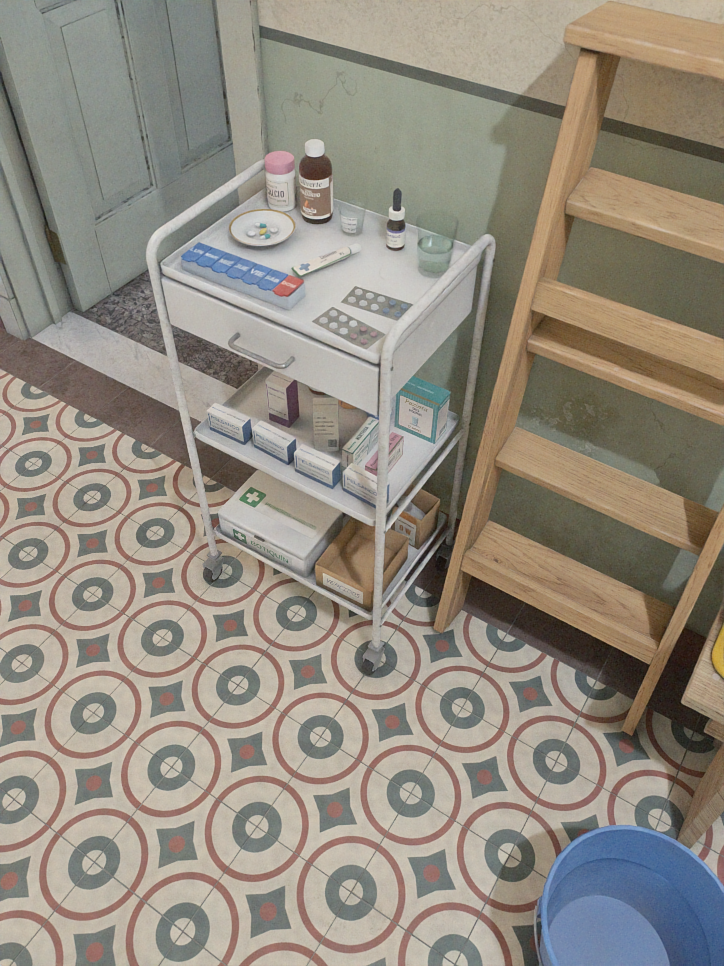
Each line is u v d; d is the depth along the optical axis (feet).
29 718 5.273
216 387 7.353
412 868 4.688
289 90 4.372
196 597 5.886
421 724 5.262
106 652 5.590
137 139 7.689
